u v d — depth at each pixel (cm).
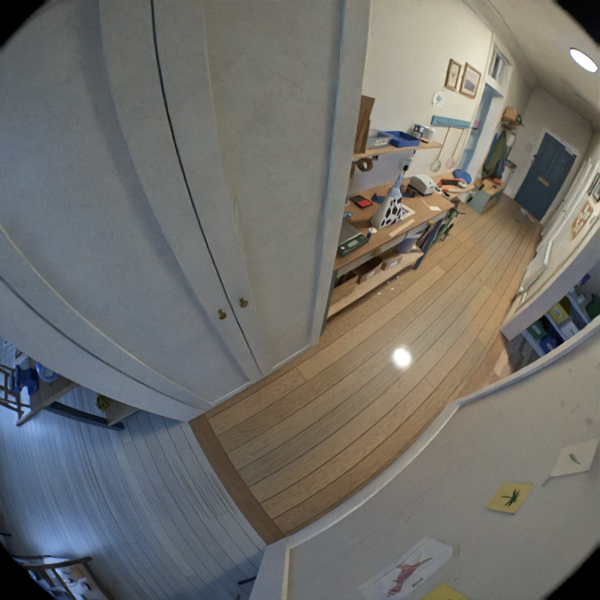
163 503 108.7
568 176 230.0
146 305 61.5
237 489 123.1
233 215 60.1
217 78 31.4
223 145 44.0
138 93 24.6
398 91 108.0
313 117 50.3
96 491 98.9
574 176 211.3
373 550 53.0
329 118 52.8
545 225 316.4
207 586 68.4
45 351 42.0
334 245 99.4
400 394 164.9
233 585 73.0
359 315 205.9
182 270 62.1
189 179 44.5
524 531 16.4
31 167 18.6
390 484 107.4
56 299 38.1
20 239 24.1
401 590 23.9
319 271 107.8
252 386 168.5
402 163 163.4
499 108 185.5
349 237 128.6
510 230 308.1
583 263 91.5
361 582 35.9
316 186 69.9
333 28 30.8
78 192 29.8
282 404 161.4
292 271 96.2
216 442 142.0
